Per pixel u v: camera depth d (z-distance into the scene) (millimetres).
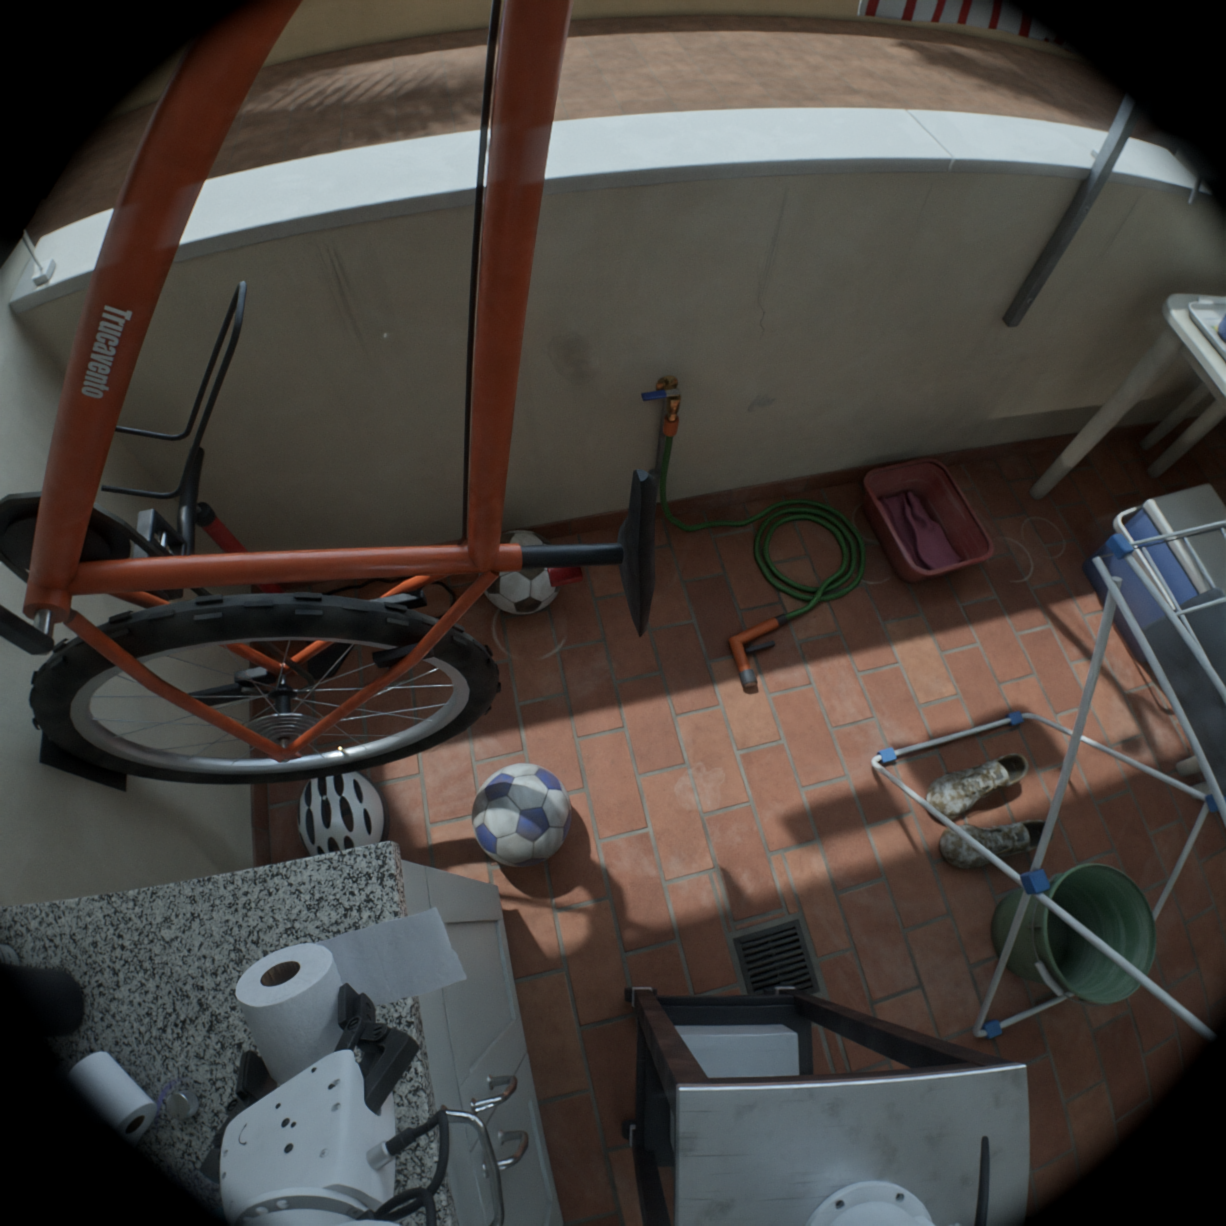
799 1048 1091
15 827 699
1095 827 1490
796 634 1696
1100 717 1620
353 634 724
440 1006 683
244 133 2809
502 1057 938
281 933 550
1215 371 1202
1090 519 1910
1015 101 3324
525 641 1659
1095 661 818
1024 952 1229
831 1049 1273
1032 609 1757
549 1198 1012
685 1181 479
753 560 1792
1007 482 1960
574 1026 1282
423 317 1079
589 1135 1190
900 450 1834
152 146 256
